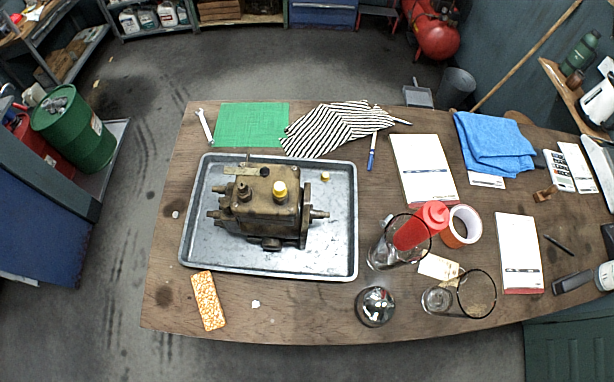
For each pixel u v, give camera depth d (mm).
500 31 1456
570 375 801
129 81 2149
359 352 1270
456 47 1876
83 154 1530
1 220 831
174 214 573
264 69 2157
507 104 1514
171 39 2418
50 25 1533
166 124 1906
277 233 491
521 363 1165
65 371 1126
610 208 576
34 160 1008
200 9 2251
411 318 495
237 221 481
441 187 611
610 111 653
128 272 1430
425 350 1258
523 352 1194
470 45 1861
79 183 1684
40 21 1412
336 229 577
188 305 505
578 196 616
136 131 1884
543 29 1060
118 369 1178
